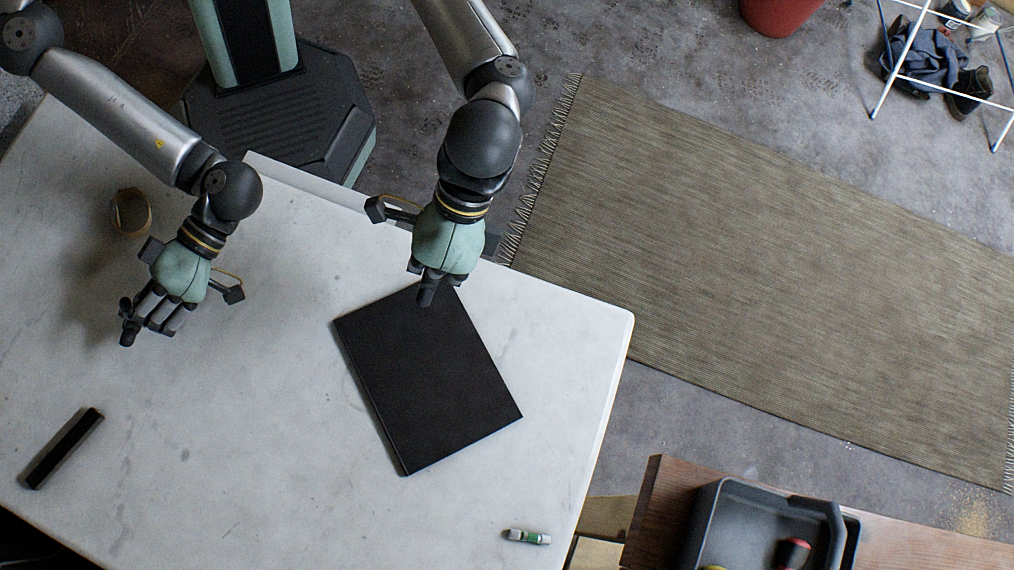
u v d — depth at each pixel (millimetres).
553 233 1882
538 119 2076
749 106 2124
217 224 826
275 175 1047
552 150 2018
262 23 1613
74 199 990
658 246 1865
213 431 830
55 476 784
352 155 1776
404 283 943
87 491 777
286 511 782
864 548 717
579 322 919
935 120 2121
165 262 796
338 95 1798
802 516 738
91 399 840
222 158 865
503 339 905
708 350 1710
